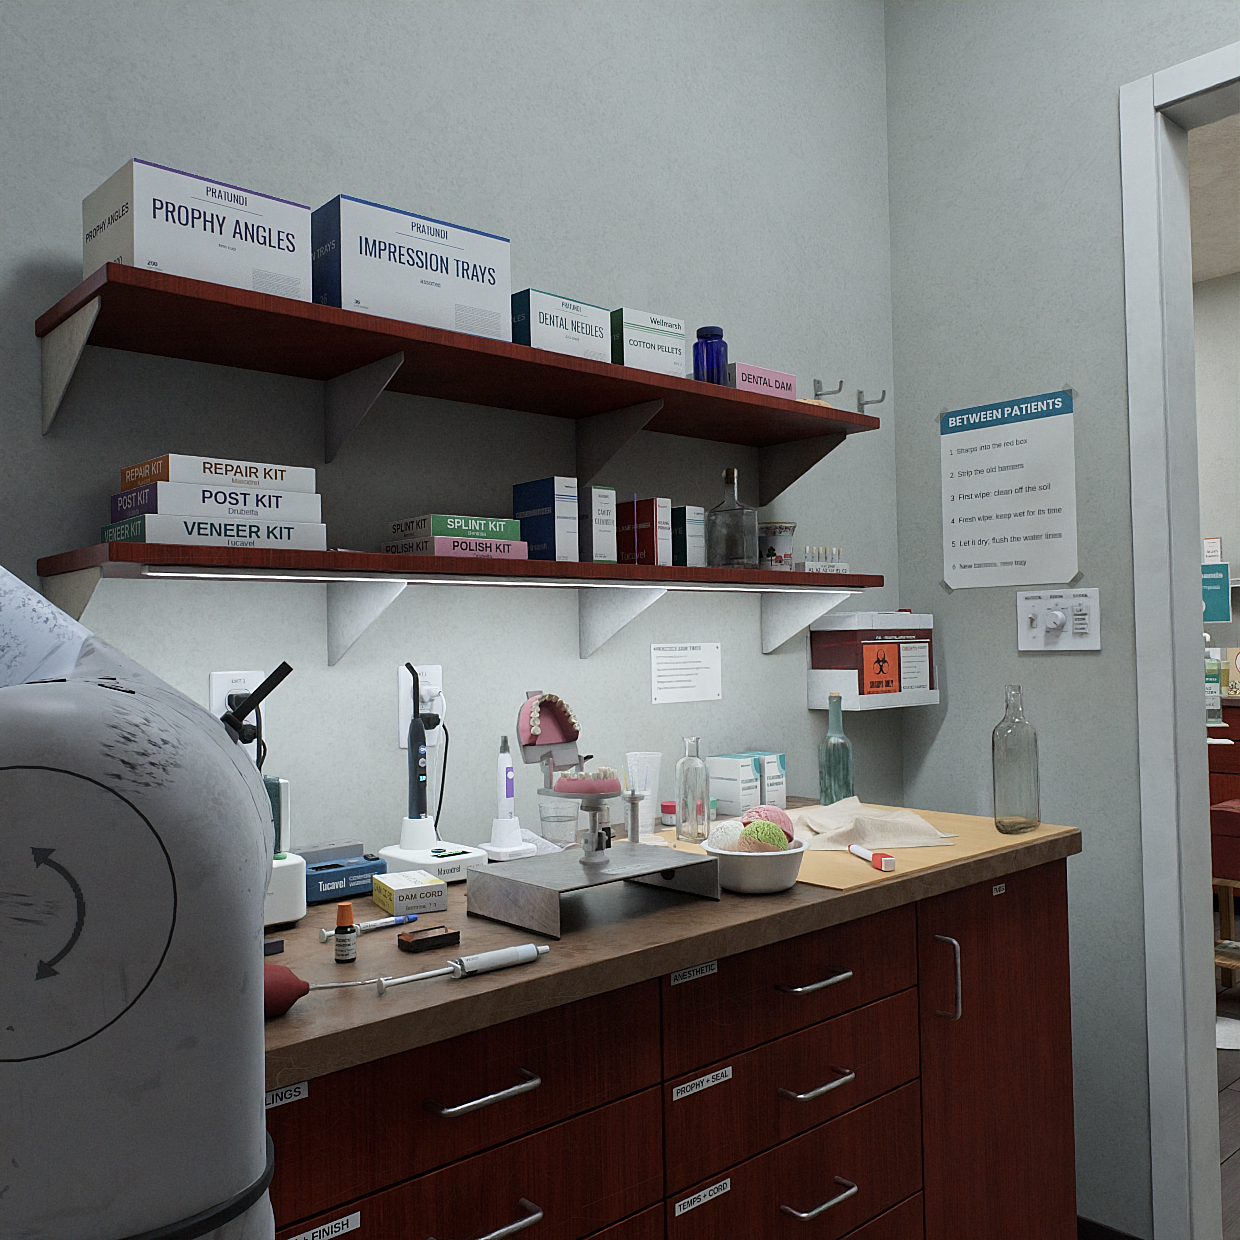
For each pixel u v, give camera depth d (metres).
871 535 2.312
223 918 0.243
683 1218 1.135
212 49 1.412
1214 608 3.332
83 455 1.295
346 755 1.506
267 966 0.894
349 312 1.250
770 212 2.129
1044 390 2.130
